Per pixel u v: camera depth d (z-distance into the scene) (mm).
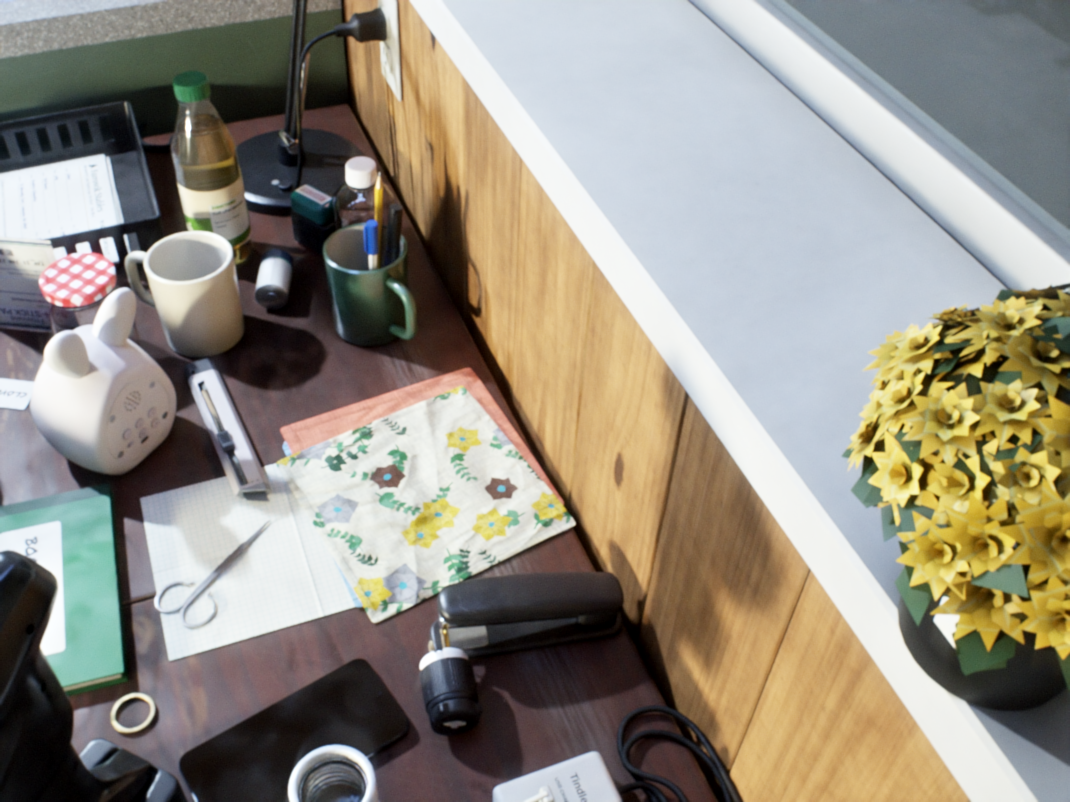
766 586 606
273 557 853
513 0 924
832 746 574
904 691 487
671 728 761
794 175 740
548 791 667
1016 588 340
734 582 645
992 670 423
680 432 671
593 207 704
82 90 1250
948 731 460
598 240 706
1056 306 379
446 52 947
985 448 355
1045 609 336
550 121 778
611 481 809
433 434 951
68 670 757
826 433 561
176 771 722
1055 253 628
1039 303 384
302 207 1098
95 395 841
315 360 1022
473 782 726
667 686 800
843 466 545
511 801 691
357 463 923
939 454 364
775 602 600
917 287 654
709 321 623
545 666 794
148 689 765
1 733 521
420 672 756
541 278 849
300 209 1102
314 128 1324
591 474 849
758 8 857
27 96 1229
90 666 760
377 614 817
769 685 631
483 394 991
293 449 933
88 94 1256
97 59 1232
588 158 744
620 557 830
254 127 1321
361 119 1377
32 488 895
